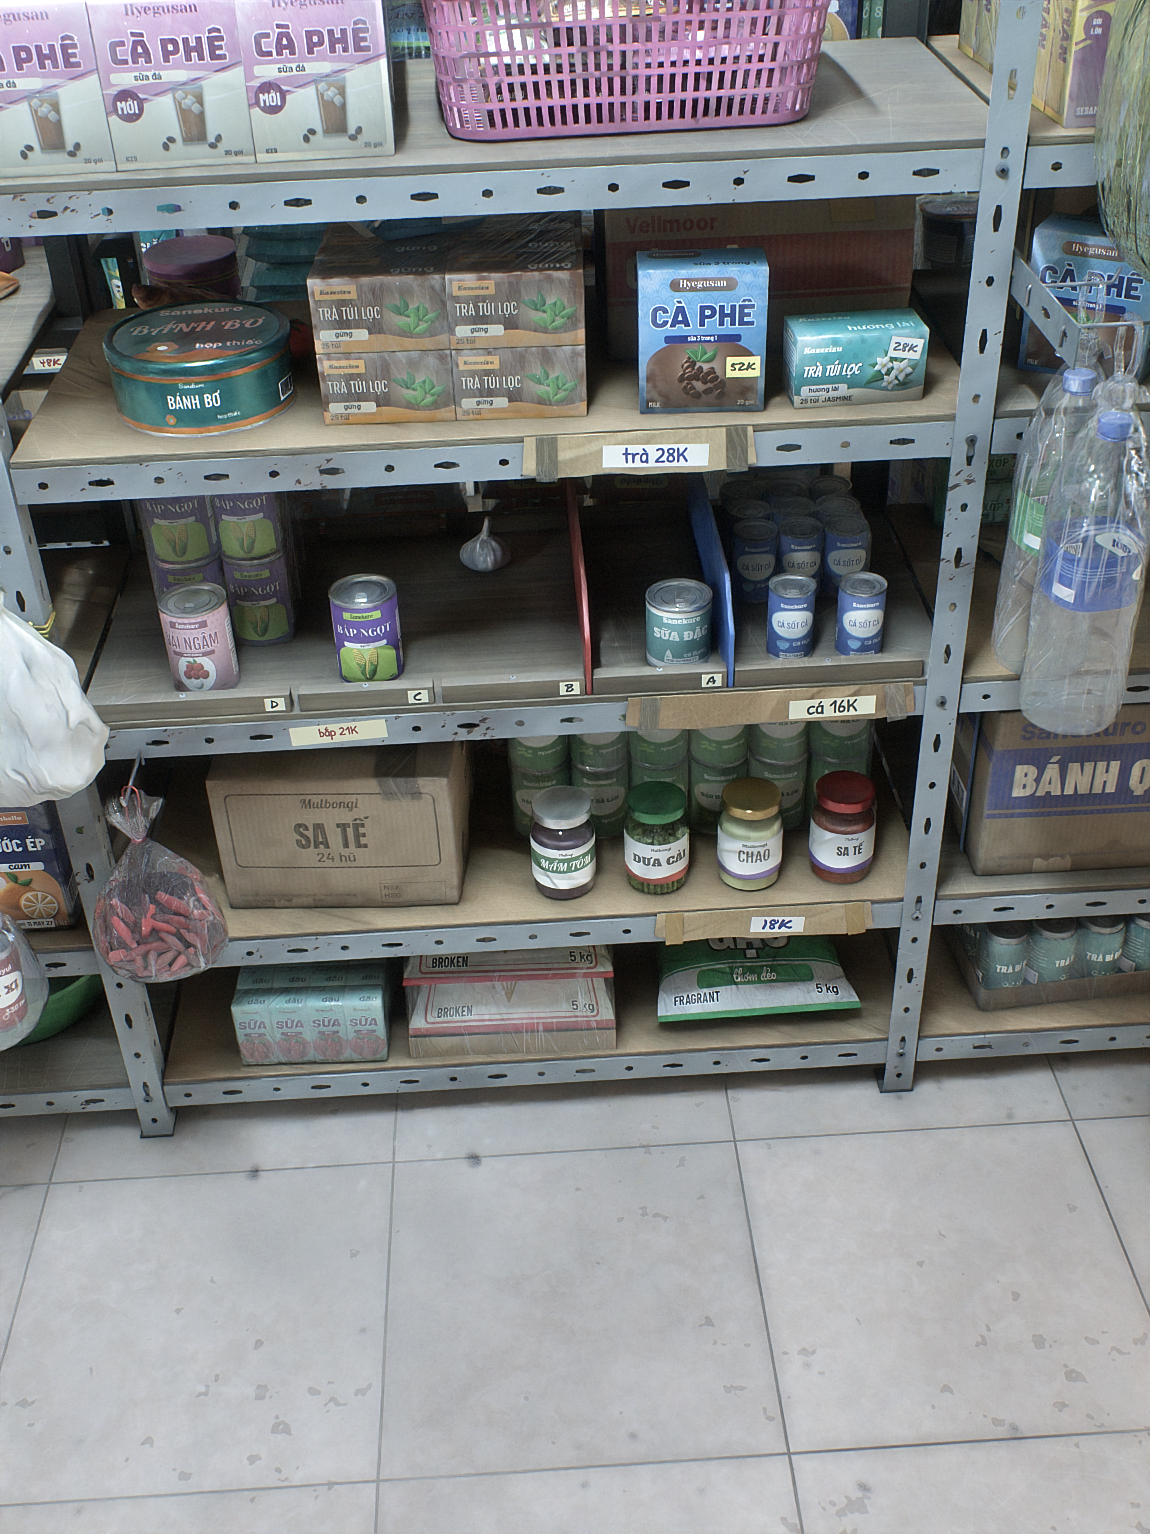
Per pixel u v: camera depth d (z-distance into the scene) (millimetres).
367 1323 1954
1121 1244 2012
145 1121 2189
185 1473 1803
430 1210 2090
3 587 1646
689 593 1874
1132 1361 1879
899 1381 1868
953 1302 1952
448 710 1848
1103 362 1711
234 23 1456
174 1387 1891
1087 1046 2204
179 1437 1839
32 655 1653
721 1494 1763
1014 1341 1905
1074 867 2064
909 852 1993
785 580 1881
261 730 1847
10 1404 1880
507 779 2272
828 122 1581
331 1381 1891
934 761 1916
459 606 2026
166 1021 2245
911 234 1753
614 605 2015
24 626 1662
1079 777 1981
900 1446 1802
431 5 1486
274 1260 2034
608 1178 2123
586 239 2202
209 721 1840
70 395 1786
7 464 1656
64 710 1679
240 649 1958
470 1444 1820
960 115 1587
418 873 2019
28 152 1501
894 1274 1987
